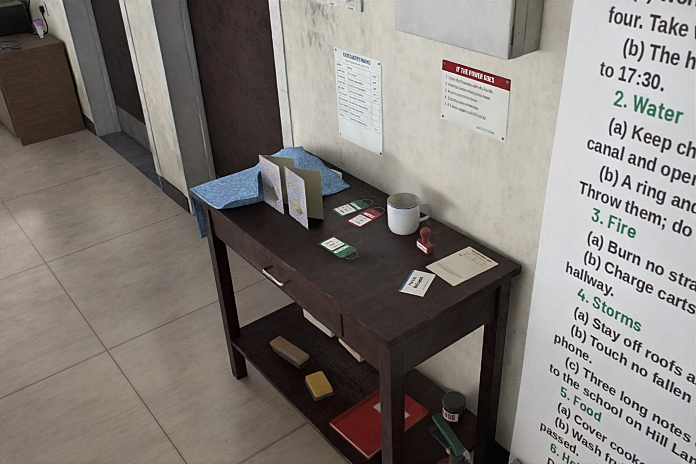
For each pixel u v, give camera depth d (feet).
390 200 5.698
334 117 6.683
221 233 6.549
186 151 10.650
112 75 13.729
